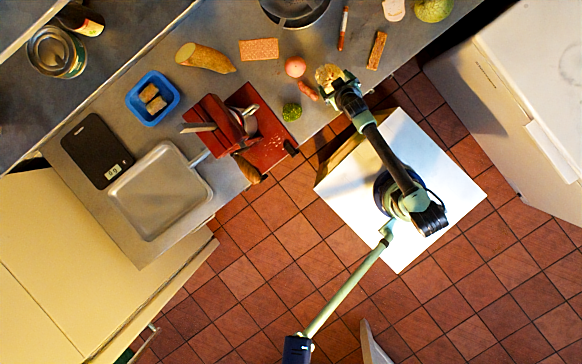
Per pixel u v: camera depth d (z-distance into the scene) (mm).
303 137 1334
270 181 2263
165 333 2443
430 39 1259
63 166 1421
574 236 2159
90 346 1142
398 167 886
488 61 1316
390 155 900
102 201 1425
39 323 1061
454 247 2222
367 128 936
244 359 2420
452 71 1691
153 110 1333
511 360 2279
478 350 2287
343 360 2366
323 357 2375
